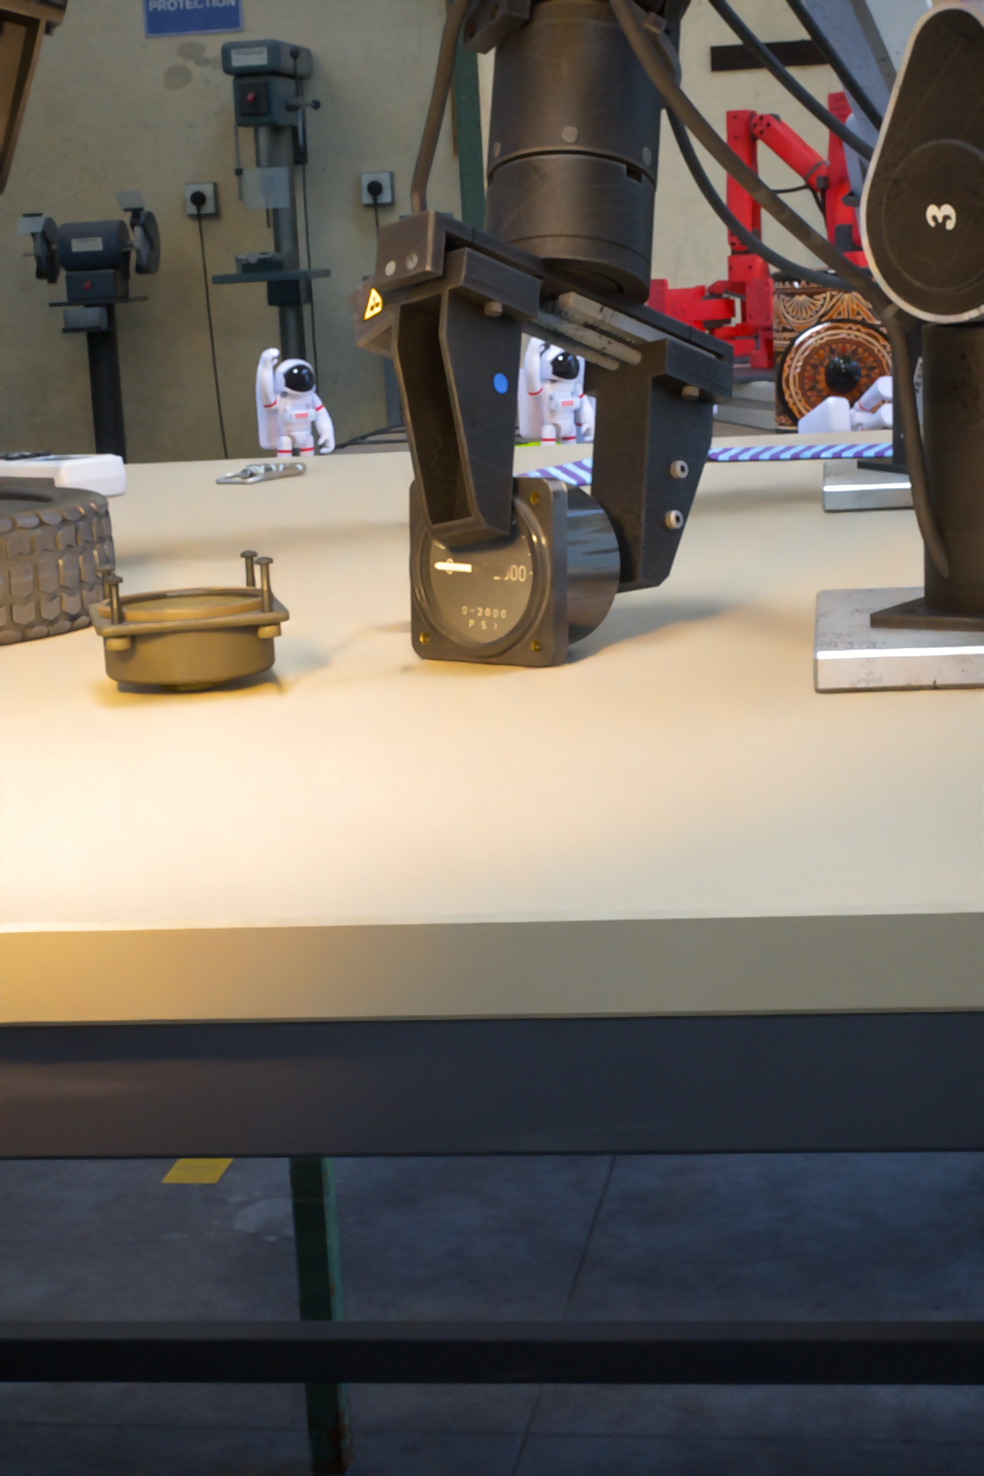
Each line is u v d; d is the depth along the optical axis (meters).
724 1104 0.562
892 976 0.542
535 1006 0.553
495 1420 2.218
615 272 0.879
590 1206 2.693
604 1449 2.154
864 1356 1.812
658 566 0.899
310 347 7.955
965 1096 0.555
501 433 0.850
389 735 0.758
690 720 0.755
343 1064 0.572
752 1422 2.188
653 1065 0.563
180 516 1.426
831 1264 2.509
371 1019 0.560
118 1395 2.309
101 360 7.774
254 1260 2.600
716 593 1.012
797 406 2.190
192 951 0.561
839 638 0.807
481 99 4.334
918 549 1.110
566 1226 2.643
